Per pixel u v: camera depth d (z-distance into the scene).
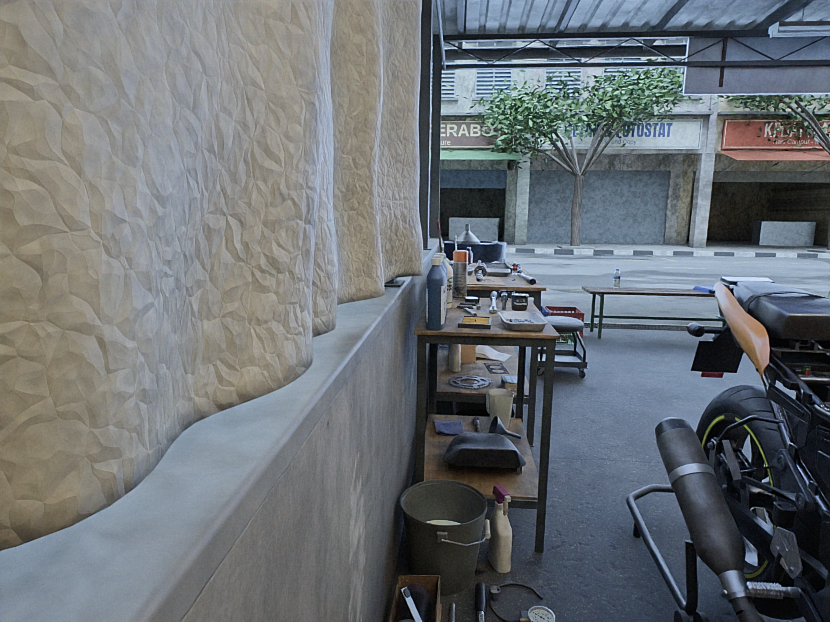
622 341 4.895
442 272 1.703
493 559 1.715
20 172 0.261
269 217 0.523
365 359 1.038
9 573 0.335
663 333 5.256
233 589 0.434
